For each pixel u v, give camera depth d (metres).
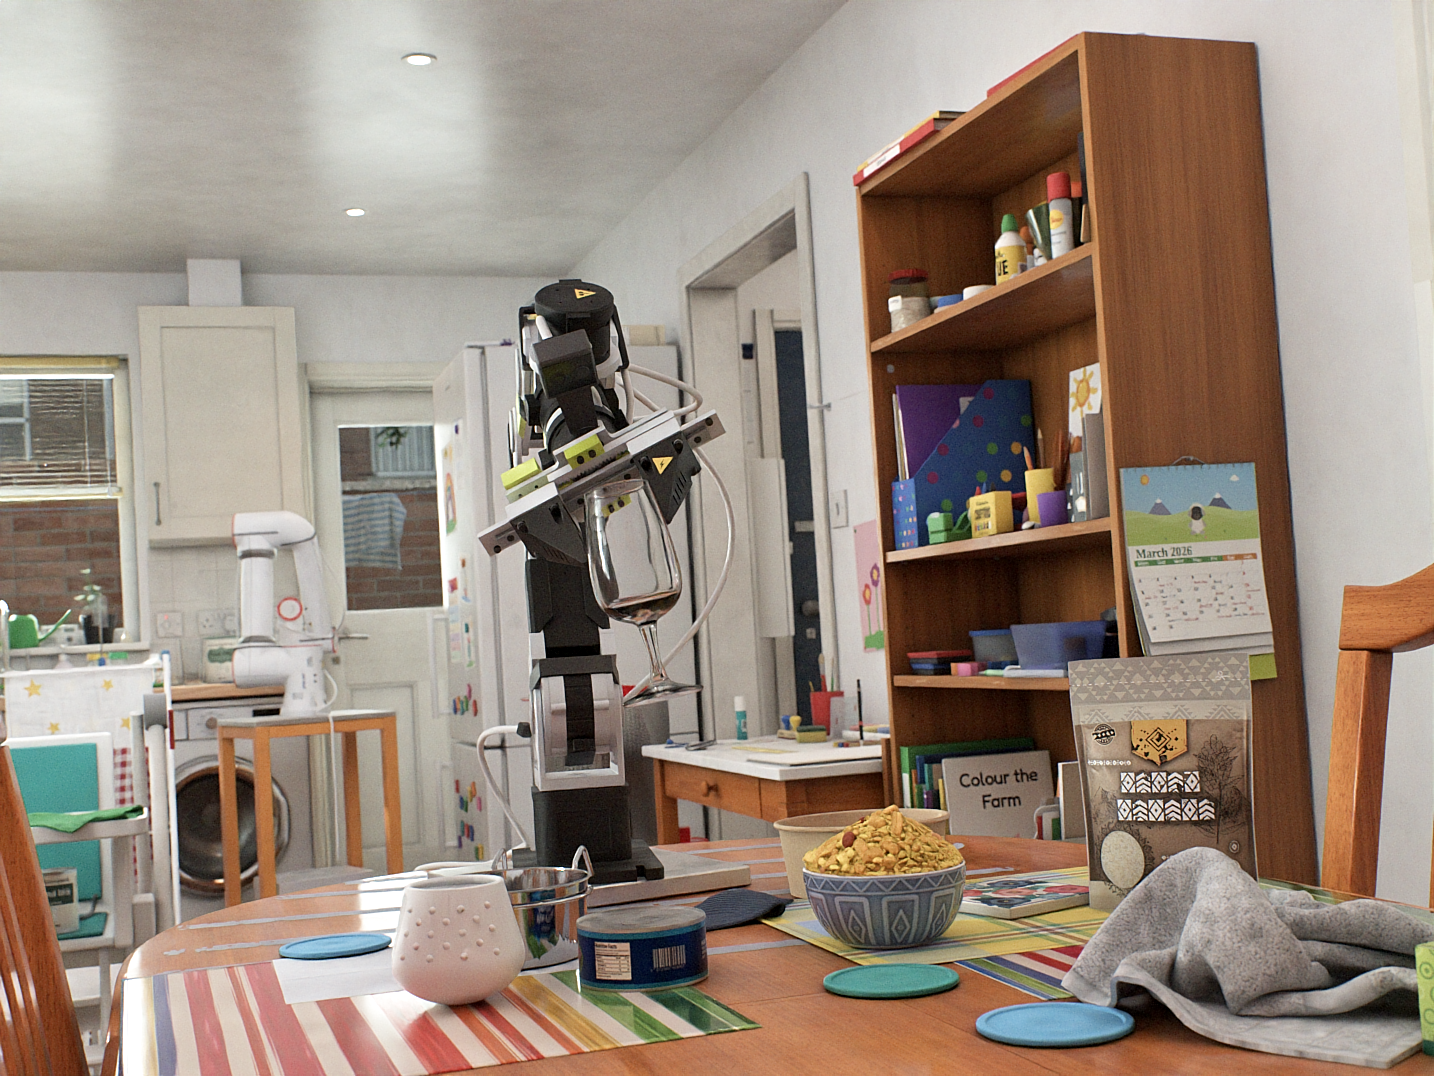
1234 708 1.193
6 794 1.082
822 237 3.961
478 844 4.856
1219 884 0.905
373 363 6.173
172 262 5.828
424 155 4.746
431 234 5.649
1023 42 3.024
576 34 3.872
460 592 5.011
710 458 4.932
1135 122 2.318
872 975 1.033
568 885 1.146
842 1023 0.930
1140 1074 0.793
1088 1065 0.814
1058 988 0.982
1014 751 3.014
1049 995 0.965
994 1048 0.857
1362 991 0.844
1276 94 2.358
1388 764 2.199
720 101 4.420
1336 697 1.449
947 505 2.944
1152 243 2.315
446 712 5.258
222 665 5.780
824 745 3.506
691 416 4.930
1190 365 2.322
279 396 5.725
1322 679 2.317
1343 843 1.415
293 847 5.455
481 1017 0.995
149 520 5.568
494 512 4.792
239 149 4.590
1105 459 2.343
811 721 5.582
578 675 1.466
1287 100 2.336
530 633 1.497
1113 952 0.943
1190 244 2.334
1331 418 2.277
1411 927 0.894
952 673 2.851
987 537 2.639
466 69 4.063
